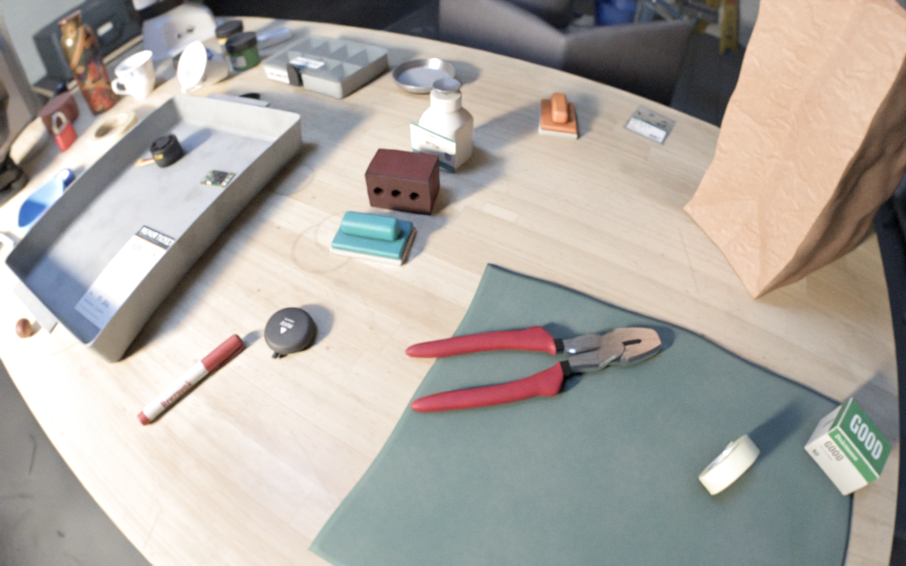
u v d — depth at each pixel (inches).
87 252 19.93
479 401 15.24
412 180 19.66
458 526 13.21
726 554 12.05
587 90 28.52
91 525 39.47
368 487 13.87
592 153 24.22
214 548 12.37
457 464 14.43
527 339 16.61
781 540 12.02
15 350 16.30
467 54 31.38
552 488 13.90
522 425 15.23
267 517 13.20
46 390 15.23
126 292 18.29
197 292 18.57
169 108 25.60
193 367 15.83
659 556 12.30
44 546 36.33
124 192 22.72
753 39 13.84
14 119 22.10
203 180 22.79
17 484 40.41
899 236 69.85
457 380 16.20
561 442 14.84
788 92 13.66
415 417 15.36
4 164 22.49
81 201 21.46
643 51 53.01
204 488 13.59
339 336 17.38
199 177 23.10
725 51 115.95
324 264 19.48
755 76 14.55
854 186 13.75
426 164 20.27
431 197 20.70
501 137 24.90
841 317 17.70
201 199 21.97
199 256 19.44
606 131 25.60
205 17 35.57
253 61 30.98
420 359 16.83
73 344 16.74
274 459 14.42
